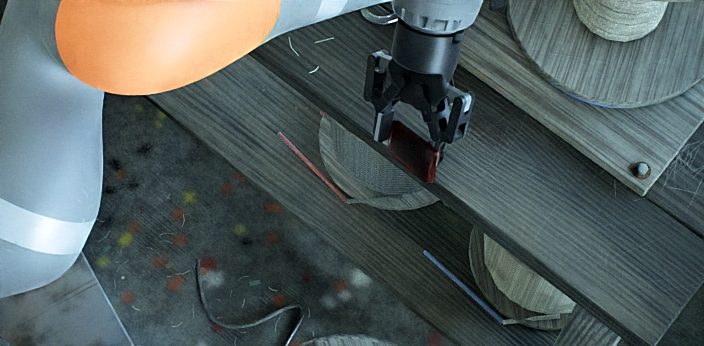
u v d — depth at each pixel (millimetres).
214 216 2307
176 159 2357
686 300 1396
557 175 1463
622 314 1389
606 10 1420
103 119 2393
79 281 1563
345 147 2026
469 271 2049
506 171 1466
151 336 2207
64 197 1036
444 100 1360
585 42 1477
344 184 2102
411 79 1351
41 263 1051
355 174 2073
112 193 2326
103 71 983
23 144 1028
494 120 1494
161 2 965
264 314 2225
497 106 1503
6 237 1028
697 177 1462
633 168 1446
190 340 2204
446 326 2008
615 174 1455
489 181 1460
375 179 2052
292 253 2276
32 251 1039
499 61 1509
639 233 1432
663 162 1451
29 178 1023
